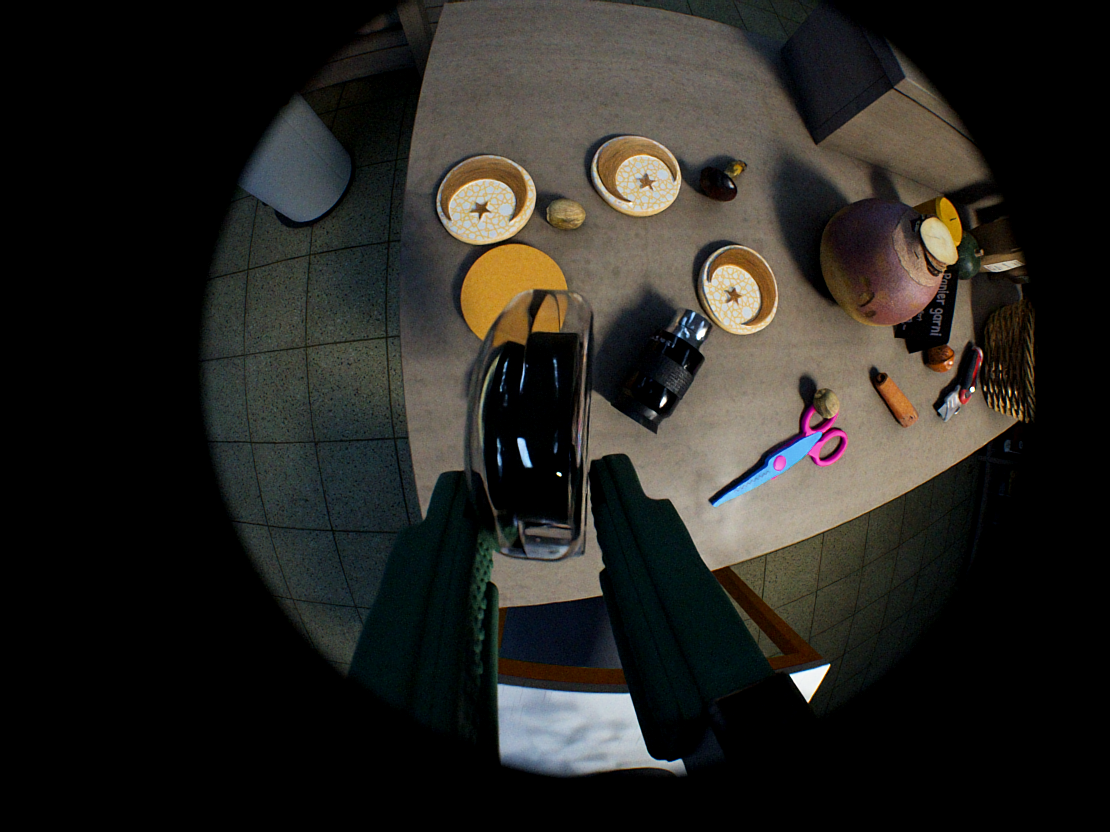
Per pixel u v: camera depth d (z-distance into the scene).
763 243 0.288
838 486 0.300
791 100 0.308
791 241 0.295
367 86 0.872
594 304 0.255
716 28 0.294
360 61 0.639
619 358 0.258
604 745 0.251
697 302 0.272
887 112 0.230
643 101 0.270
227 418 0.748
